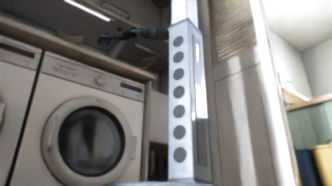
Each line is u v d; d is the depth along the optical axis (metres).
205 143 0.864
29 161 1.036
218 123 1.540
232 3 1.746
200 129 0.857
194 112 0.854
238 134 1.401
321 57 4.399
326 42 4.407
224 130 1.483
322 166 1.386
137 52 2.211
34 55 1.192
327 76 4.234
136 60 2.333
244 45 1.562
